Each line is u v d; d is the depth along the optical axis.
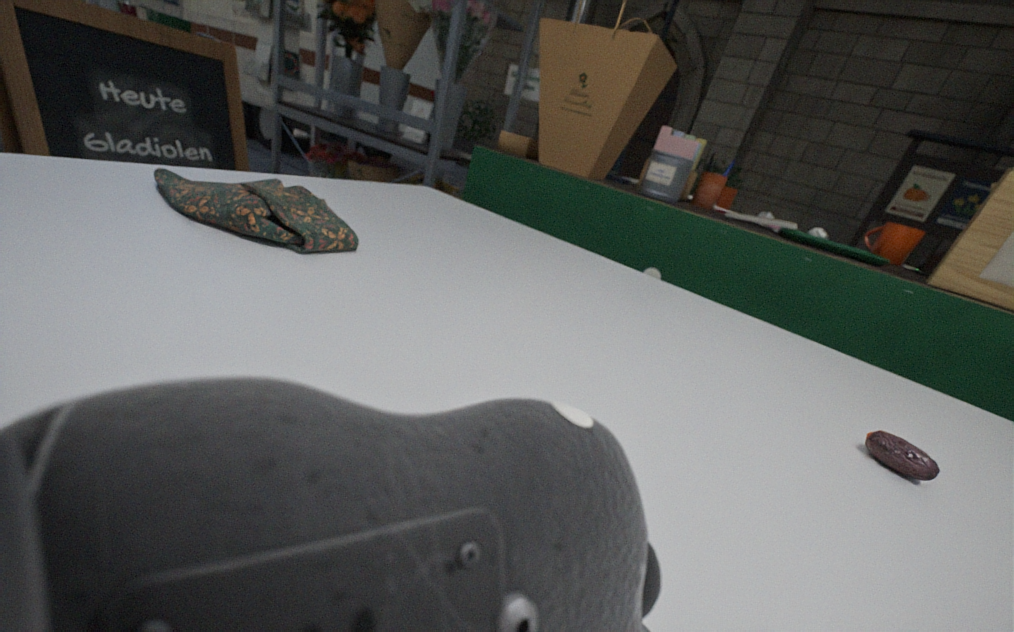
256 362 0.251
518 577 0.056
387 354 0.295
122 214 0.395
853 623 0.193
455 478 0.055
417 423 0.060
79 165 0.488
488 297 0.443
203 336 0.261
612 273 0.676
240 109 1.463
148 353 0.234
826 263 0.800
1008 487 0.355
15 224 0.326
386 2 1.606
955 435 0.429
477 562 0.052
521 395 0.292
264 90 2.109
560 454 0.065
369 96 4.721
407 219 0.652
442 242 0.586
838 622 0.191
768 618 0.184
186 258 0.348
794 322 0.849
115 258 0.319
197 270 0.334
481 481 0.057
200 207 0.416
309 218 0.442
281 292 0.337
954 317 0.721
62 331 0.233
